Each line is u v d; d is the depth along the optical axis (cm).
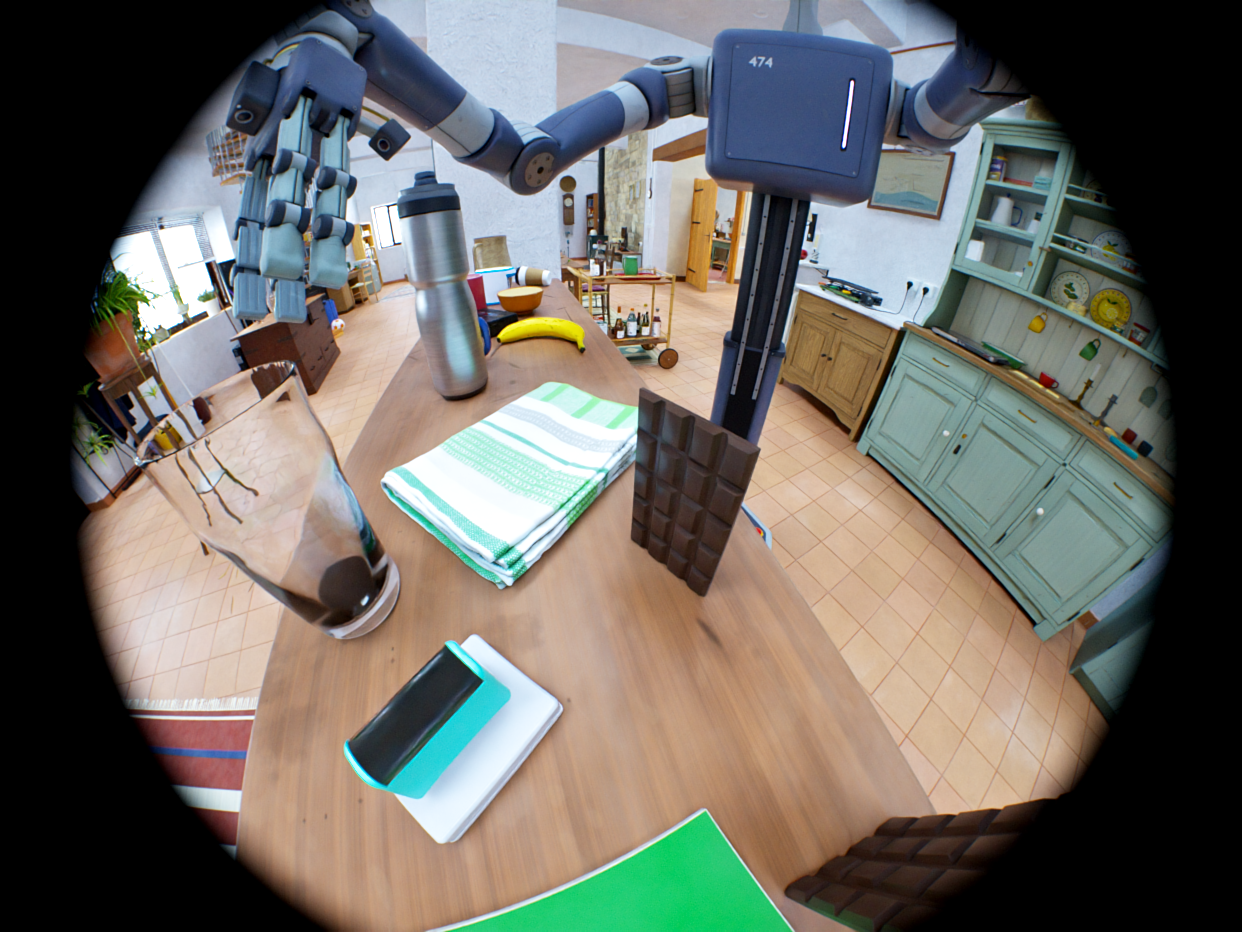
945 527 149.2
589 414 35.4
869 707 14.6
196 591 96.7
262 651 86.9
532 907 7.6
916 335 146.1
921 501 165.8
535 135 33.4
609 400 40.7
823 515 158.3
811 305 219.4
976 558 130.9
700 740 14.3
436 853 9.1
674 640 18.8
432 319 32.9
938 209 135.0
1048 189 66.1
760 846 10.0
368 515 25.1
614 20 165.4
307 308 256.9
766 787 12.1
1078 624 88.7
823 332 216.5
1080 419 75.8
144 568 95.2
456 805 9.9
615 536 24.9
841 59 26.2
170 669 66.1
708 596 21.1
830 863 8.5
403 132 18.0
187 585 97.4
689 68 36.2
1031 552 98.8
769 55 29.5
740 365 82.8
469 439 31.1
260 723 11.3
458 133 25.9
